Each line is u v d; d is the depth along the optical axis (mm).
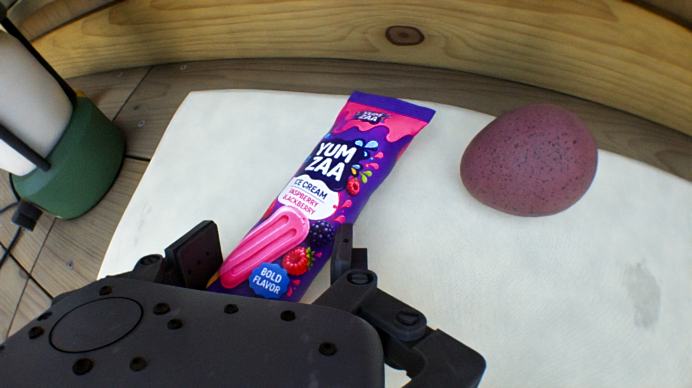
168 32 261
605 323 92
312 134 201
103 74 357
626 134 130
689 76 77
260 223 148
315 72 233
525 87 175
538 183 100
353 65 227
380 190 168
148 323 62
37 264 216
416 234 150
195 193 202
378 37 200
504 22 144
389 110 169
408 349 70
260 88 240
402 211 158
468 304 125
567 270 113
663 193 102
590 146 88
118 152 235
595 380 81
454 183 157
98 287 82
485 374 106
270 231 141
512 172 108
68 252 211
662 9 73
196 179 208
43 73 168
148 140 247
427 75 203
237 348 55
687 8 57
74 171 194
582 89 148
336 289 88
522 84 177
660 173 107
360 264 112
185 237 132
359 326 61
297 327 62
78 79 384
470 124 172
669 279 81
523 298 116
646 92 112
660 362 64
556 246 121
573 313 102
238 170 202
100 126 215
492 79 186
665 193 101
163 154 231
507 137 110
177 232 191
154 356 51
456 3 150
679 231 87
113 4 244
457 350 63
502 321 115
